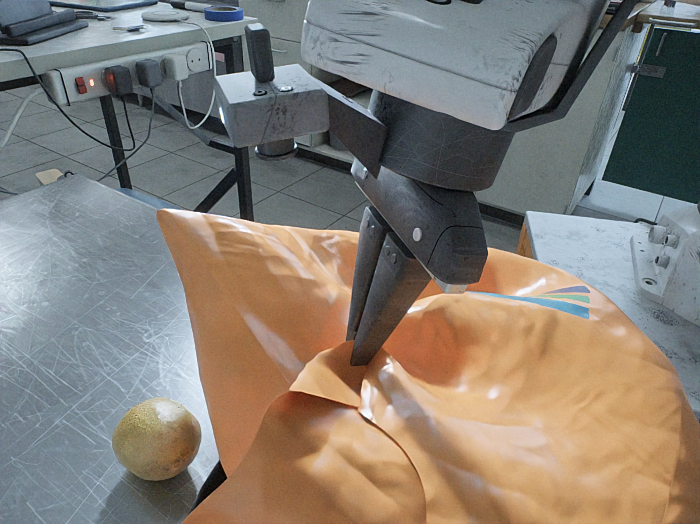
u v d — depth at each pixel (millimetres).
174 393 373
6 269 492
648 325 580
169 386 378
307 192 2532
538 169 2079
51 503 301
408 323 307
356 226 2270
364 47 135
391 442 223
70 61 831
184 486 313
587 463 219
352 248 397
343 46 138
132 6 1185
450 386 285
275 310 298
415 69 132
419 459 214
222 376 282
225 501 195
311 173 2721
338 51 140
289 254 329
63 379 380
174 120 3334
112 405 362
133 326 431
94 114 3379
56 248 525
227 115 172
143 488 311
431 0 140
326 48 141
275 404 215
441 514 195
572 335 285
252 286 302
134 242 539
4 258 507
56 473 317
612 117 2270
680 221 621
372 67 137
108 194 628
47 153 2823
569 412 248
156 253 523
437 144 195
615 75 1883
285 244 336
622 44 1761
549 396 260
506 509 196
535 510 197
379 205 245
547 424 244
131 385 377
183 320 439
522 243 804
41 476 315
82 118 3308
